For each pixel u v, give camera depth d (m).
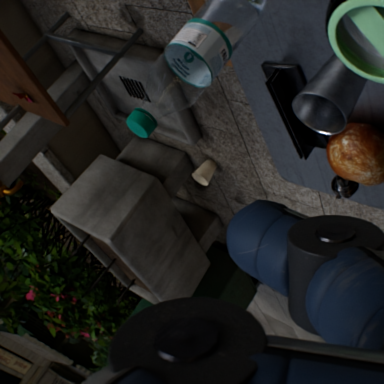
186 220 3.008
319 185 0.922
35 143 2.182
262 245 0.108
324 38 0.623
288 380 0.051
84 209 2.348
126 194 2.330
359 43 0.456
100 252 2.770
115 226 2.238
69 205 2.389
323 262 0.093
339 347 0.055
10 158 2.108
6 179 2.128
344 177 0.734
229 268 3.199
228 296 3.226
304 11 0.606
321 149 0.823
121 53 1.788
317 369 0.051
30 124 2.153
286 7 0.617
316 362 0.052
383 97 0.647
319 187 0.928
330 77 0.590
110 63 1.771
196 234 2.932
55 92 2.224
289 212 0.112
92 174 2.467
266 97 0.794
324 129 0.631
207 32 0.569
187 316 0.061
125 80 2.148
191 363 0.053
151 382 0.050
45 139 2.217
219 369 0.052
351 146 0.696
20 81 1.588
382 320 0.077
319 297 0.090
